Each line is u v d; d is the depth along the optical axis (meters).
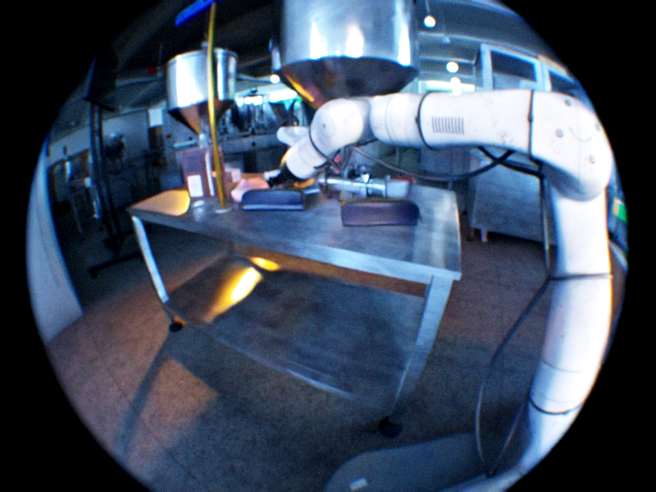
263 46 5.564
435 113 0.222
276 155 3.796
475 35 3.205
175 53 4.462
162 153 4.267
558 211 0.182
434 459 0.419
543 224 0.197
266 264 1.465
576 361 0.112
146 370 0.938
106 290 1.493
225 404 0.852
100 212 2.908
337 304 1.137
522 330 1.100
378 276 1.682
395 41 0.419
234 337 0.950
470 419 0.729
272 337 0.958
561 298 0.157
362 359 0.853
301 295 1.202
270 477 0.587
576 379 0.105
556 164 0.135
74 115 4.874
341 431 0.767
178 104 0.742
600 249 0.133
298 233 0.565
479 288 1.491
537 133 0.141
